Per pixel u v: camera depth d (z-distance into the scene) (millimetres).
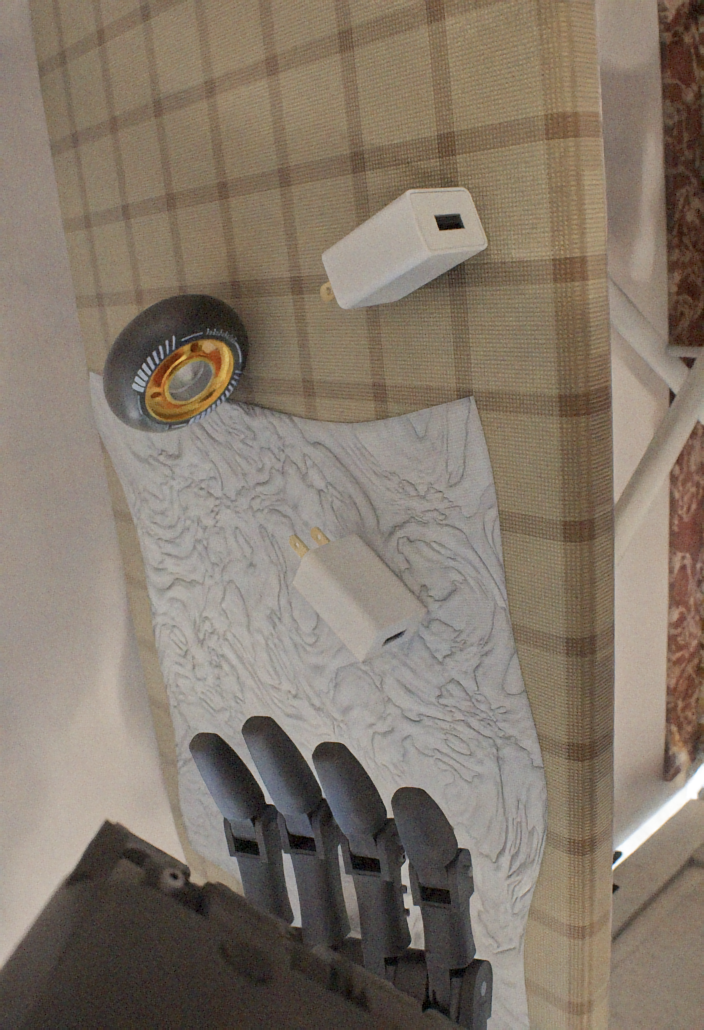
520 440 322
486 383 326
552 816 363
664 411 1135
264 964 87
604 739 350
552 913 380
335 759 232
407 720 416
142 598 588
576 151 279
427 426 354
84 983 70
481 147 297
